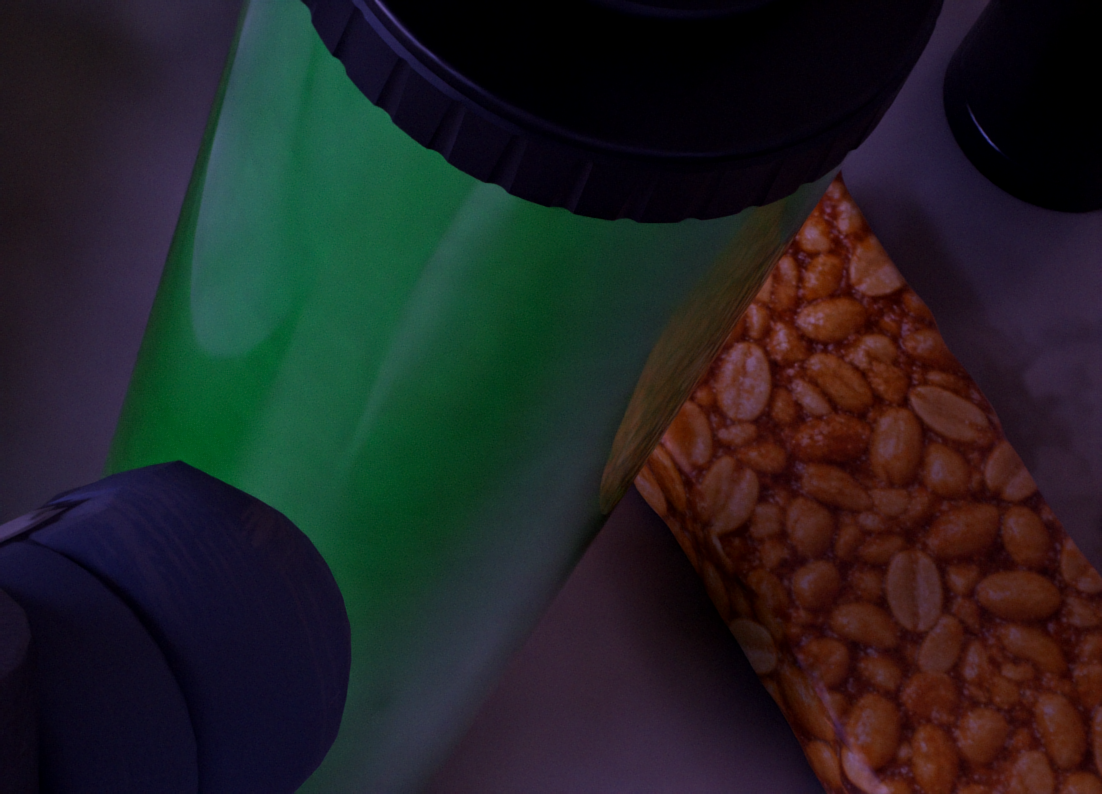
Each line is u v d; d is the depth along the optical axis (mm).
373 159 241
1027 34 419
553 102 228
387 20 228
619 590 404
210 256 274
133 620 140
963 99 441
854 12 238
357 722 330
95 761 136
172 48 420
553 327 252
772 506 398
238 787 144
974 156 443
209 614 143
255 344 273
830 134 235
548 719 394
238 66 258
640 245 241
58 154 409
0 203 404
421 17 228
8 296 399
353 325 260
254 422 282
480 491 279
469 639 314
